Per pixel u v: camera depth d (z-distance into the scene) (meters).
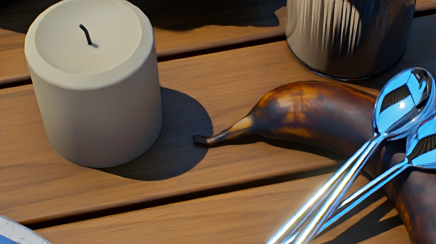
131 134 0.519
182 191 0.522
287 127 0.527
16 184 0.527
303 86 0.530
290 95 0.528
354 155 0.497
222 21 0.599
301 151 0.537
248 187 0.531
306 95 0.525
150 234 0.505
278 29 0.594
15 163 0.535
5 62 0.581
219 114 0.554
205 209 0.514
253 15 0.602
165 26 0.597
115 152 0.524
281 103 0.528
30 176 0.530
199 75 0.572
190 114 0.554
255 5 0.607
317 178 0.525
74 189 0.524
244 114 0.554
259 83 0.568
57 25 0.509
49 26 0.506
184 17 0.602
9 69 0.578
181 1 0.610
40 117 0.555
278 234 0.491
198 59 0.580
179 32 0.594
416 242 0.478
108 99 0.490
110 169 0.531
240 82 0.568
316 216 0.482
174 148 0.540
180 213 0.513
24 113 0.557
